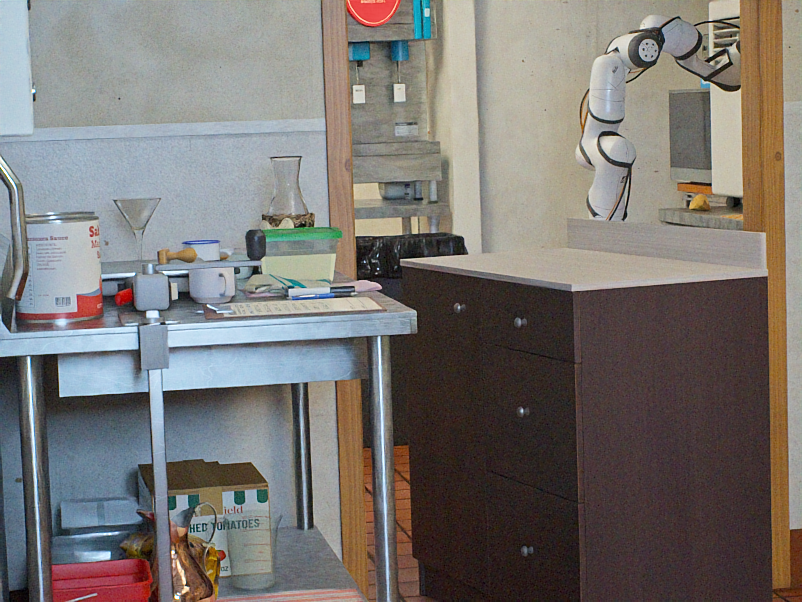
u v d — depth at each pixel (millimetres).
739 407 4256
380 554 3428
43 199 4473
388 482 3415
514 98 7444
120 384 3523
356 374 3604
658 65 7540
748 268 4289
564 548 4183
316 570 4133
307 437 4524
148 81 4493
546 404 4211
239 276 4113
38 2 4429
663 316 4158
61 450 4535
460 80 7336
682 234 4543
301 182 4582
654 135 7563
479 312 4488
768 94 4768
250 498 4095
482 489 4543
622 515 4156
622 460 4145
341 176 4587
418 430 4864
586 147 5916
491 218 7471
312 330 3322
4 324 3239
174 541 3633
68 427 4533
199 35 4505
